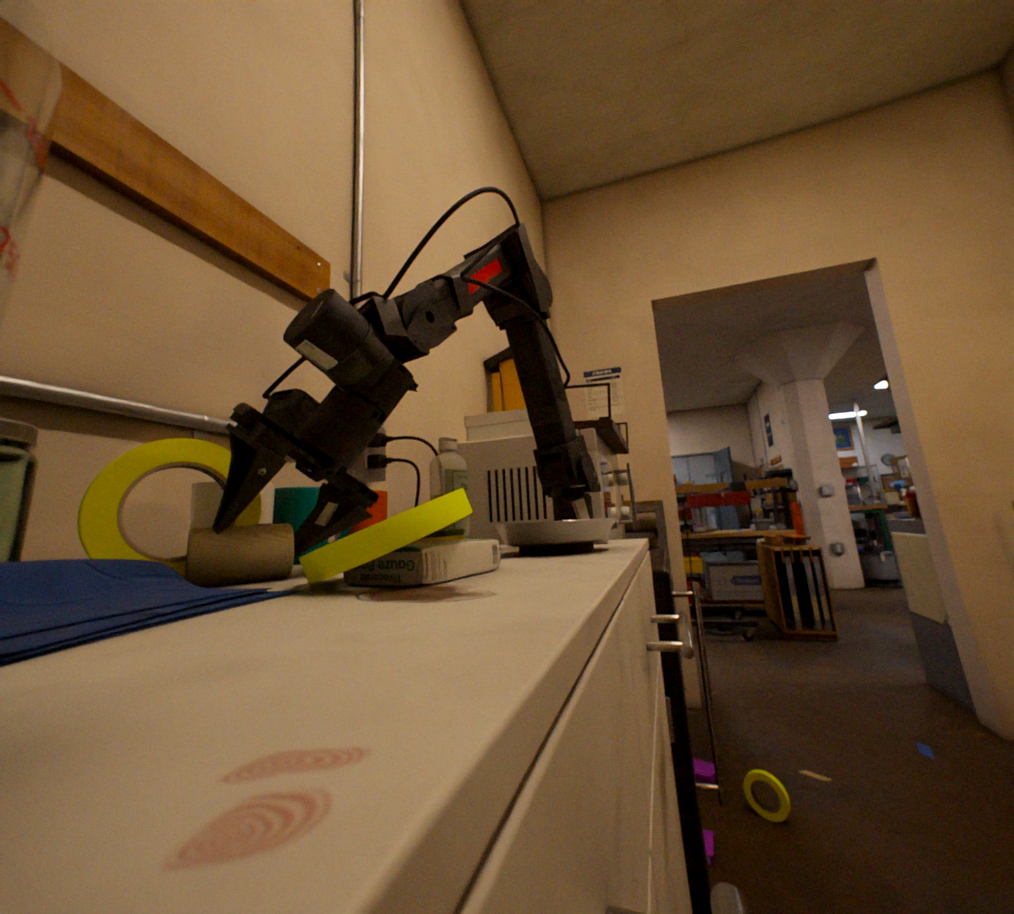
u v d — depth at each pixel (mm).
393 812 61
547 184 2850
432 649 141
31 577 254
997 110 2278
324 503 446
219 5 693
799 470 5578
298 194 801
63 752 88
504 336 1882
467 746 78
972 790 1581
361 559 275
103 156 495
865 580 5455
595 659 187
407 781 68
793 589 3363
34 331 437
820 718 2080
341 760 75
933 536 2137
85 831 64
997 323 2126
